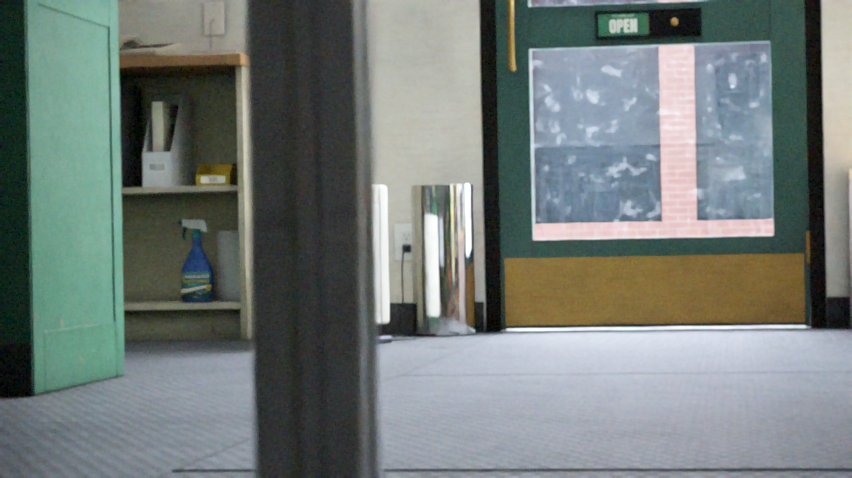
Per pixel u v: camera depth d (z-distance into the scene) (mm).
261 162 694
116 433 3317
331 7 690
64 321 4380
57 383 4316
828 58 6495
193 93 6787
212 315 6482
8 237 4163
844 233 6490
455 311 6437
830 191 6495
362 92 712
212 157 6779
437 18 6681
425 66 6688
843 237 6490
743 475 2536
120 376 4763
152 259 6811
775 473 2551
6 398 4136
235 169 6559
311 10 700
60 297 4357
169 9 6816
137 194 6663
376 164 6713
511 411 3536
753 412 3428
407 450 2912
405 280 6701
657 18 6576
